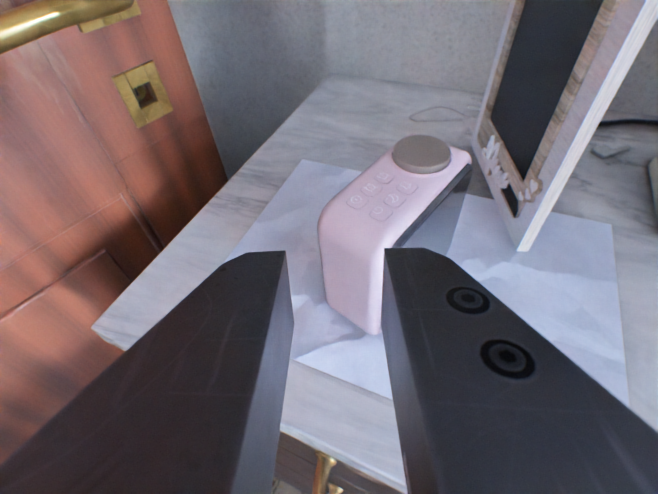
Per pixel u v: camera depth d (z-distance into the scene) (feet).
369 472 0.702
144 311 0.927
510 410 0.167
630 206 1.056
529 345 0.201
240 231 1.094
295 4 1.672
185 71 1.158
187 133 1.264
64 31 0.879
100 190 1.120
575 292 0.878
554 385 0.178
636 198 1.075
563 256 0.951
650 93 1.355
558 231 1.008
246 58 1.993
